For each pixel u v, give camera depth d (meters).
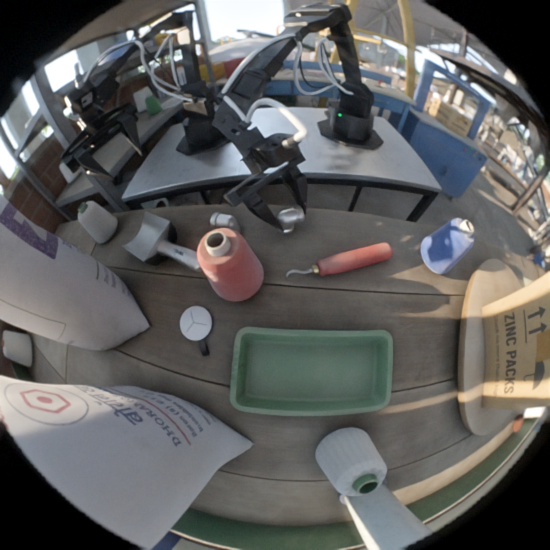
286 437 0.222
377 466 0.108
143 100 0.631
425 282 0.307
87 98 0.091
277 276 0.331
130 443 0.080
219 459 0.167
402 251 0.337
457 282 0.299
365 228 0.362
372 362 0.259
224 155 0.433
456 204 1.481
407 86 0.979
